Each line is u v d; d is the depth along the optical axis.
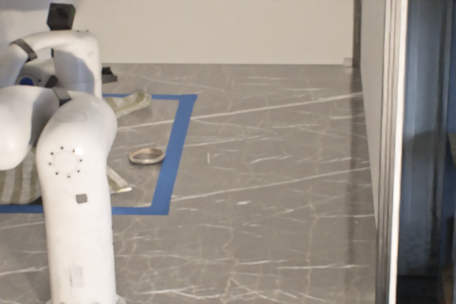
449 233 3.584
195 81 2.829
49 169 1.688
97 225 1.735
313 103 2.675
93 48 1.988
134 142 2.479
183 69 2.913
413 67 3.477
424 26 3.433
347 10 2.877
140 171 2.338
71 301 1.769
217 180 2.291
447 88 3.495
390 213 1.648
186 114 2.624
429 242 3.678
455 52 3.377
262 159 2.382
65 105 1.762
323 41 2.910
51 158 1.678
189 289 1.897
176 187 2.264
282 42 2.919
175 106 2.674
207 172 2.327
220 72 2.887
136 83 2.823
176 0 2.899
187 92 2.758
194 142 2.473
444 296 3.663
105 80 2.197
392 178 1.628
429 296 3.726
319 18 2.890
